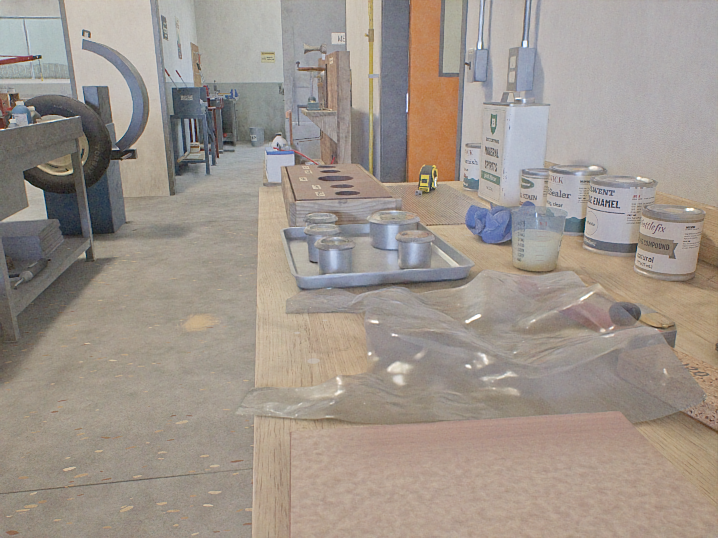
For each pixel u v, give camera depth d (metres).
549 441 0.461
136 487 1.790
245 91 12.570
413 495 0.401
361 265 0.960
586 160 1.373
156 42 6.023
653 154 1.135
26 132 2.989
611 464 0.433
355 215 1.173
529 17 1.588
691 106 1.029
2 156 2.702
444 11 3.528
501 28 1.815
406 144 4.036
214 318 3.076
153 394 2.326
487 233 1.104
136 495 1.755
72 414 2.188
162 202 6.116
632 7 1.176
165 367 2.548
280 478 0.447
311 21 6.146
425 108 3.669
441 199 1.501
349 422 0.521
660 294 0.831
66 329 2.949
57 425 2.118
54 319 3.076
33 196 6.482
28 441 2.024
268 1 12.127
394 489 0.407
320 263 0.893
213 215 5.497
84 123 4.317
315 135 6.494
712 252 0.959
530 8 1.582
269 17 12.218
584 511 0.385
